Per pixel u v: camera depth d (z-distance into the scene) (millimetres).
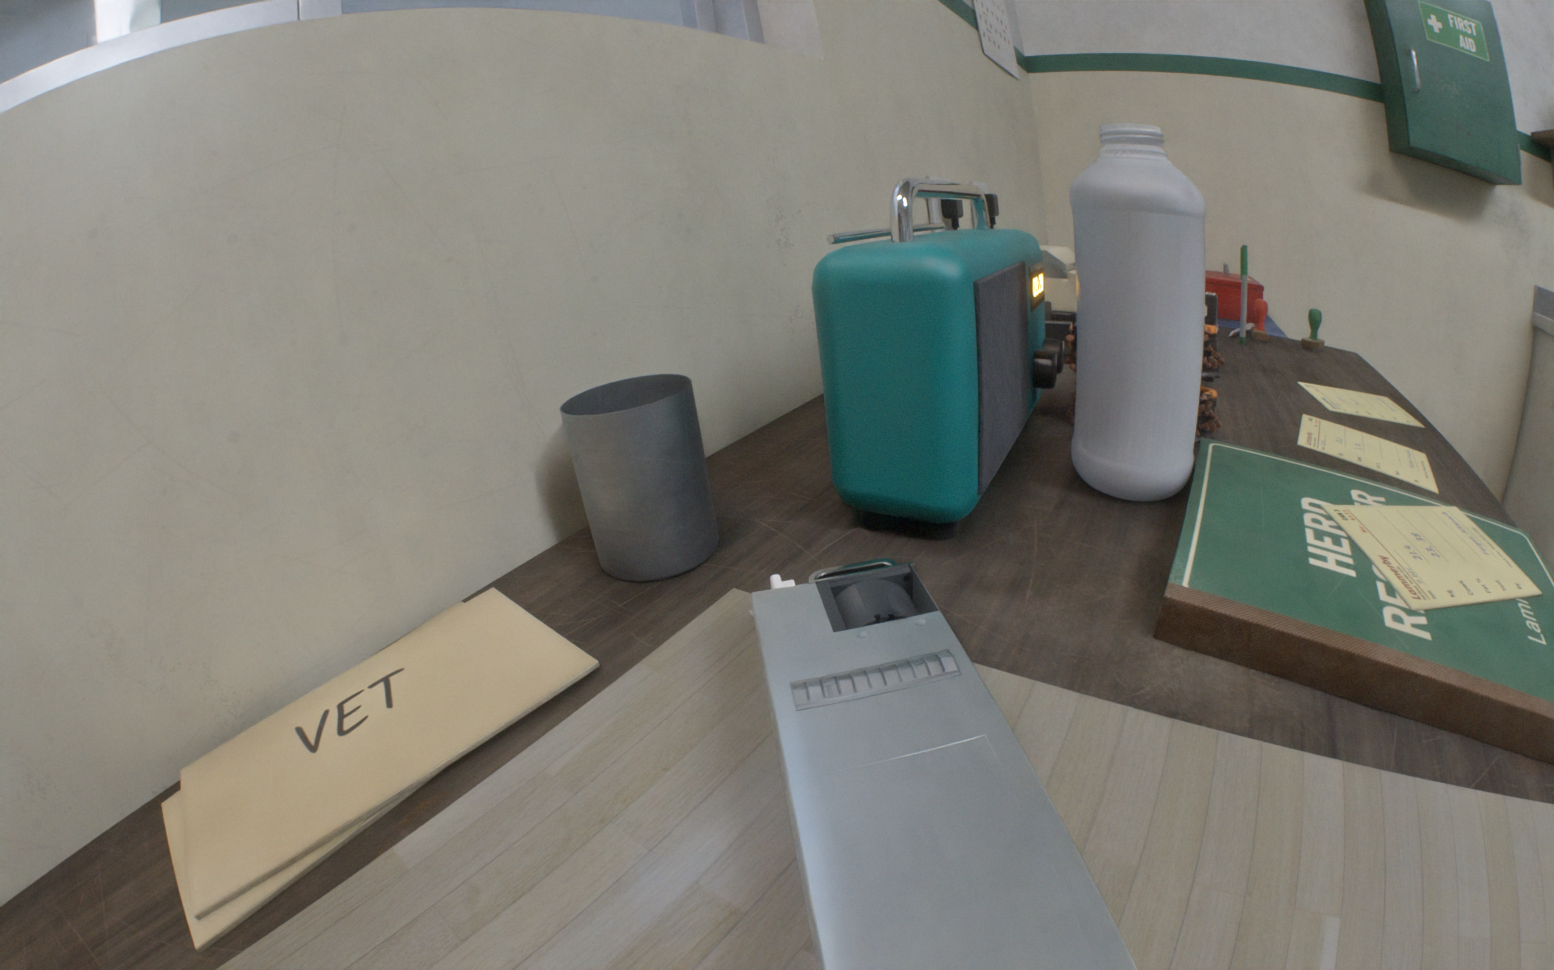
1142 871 130
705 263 450
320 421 262
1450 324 610
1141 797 153
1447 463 258
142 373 182
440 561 332
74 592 165
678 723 230
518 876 171
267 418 239
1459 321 585
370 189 251
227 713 236
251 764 214
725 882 163
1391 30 346
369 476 290
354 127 232
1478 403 599
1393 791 103
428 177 274
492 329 330
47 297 132
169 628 209
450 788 210
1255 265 978
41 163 106
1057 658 223
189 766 210
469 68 268
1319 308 893
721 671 255
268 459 243
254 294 219
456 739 227
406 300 285
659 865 172
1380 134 565
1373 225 692
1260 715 162
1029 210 1168
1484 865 53
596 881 168
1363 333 823
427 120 262
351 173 240
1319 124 683
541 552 388
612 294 391
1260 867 112
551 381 369
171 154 162
